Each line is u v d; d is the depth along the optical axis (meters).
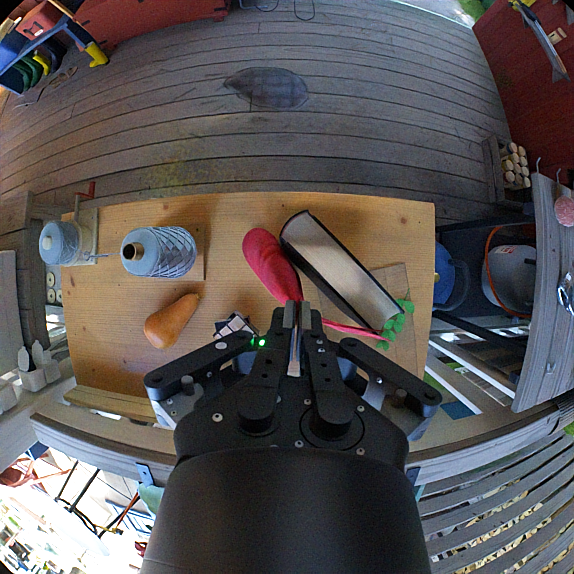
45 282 0.894
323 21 1.015
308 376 0.113
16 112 0.958
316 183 1.151
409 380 0.109
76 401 0.427
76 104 1.021
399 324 0.481
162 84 1.050
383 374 0.113
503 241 1.103
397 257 0.478
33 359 0.427
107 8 0.574
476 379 0.769
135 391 0.498
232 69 1.057
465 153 1.140
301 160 1.136
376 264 0.479
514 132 1.065
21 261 0.423
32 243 0.474
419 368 0.507
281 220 0.465
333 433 0.081
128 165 1.106
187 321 0.482
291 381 0.108
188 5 0.792
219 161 1.125
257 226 0.466
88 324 0.478
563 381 0.338
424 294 0.488
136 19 0.775
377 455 0.075
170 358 0.491
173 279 0.460
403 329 0.491
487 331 0.779
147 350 0.488
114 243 0.460
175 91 1.061
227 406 0.093
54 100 0.994
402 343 0.494
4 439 0.234
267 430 0.083
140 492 0.360
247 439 0.080
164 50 1.011
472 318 1.250
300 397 0.100
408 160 1.144
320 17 1.009
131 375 0.494
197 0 0.767
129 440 0.376
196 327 0.484
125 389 0.497
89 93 1.018
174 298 0.477
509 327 1.112
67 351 0.617
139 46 0.989
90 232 0.440
